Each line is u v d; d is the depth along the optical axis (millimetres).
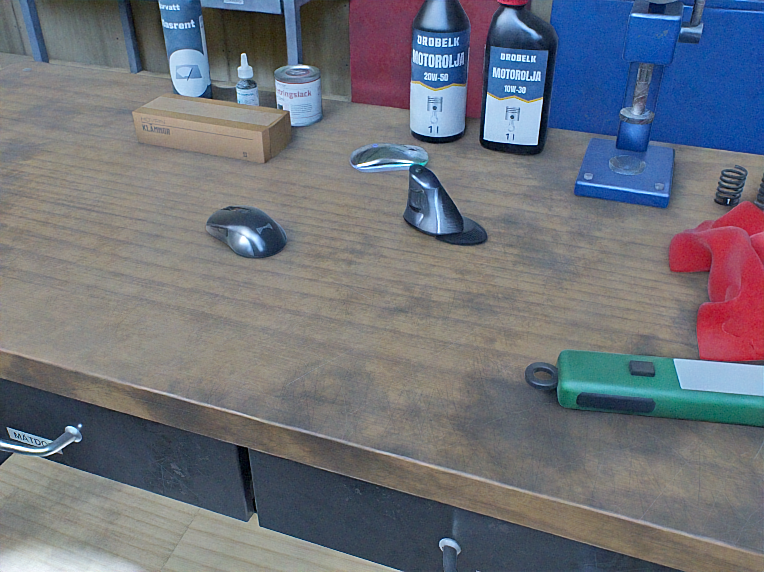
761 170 1072
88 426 822
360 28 2694
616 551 591
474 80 2649
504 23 1024
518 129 1090
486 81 1074
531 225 942
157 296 814
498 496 604
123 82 1390
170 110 1133
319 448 650
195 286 830
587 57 2438
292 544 1378
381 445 631
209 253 888
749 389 638
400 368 714
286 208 981
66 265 867
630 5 2314
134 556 1375
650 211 972
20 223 949
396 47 2685
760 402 631
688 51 2325
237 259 877
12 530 1423
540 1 2908
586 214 965
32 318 782
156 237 919
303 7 3255
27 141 1164
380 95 2804
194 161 1102
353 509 737
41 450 812
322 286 830
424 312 789
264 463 748
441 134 1139
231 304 802
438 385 694
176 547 1373
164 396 687
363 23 2681
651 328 765
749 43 2255
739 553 548
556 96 2538
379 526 737
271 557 1355
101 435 822
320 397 681
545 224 944
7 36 3899
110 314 787
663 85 2402
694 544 559
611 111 2501
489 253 886
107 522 1438
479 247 898
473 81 2652
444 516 695
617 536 582
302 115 1203
